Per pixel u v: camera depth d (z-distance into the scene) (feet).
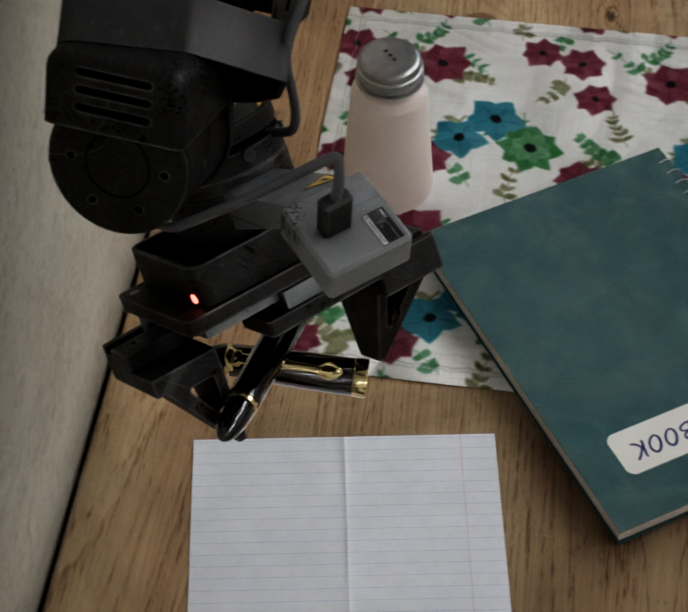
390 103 3.526
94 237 3.296
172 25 2.230
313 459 3.346
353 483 3.311
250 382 2.579
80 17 2.224
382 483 3.311
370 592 3.164
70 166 2.303
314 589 3.169
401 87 3.490
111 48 2.212
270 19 2.296
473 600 3.152
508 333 3.471
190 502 3.289
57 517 3.241
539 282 3.553
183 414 3.416
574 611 3.139
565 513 3.269
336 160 2.098
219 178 2.462
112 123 2.227
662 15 4.131
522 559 3.207
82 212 2.328
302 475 3.323
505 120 3.910
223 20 2.259
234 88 2.360
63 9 2.239
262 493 3.298
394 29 4.100
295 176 2.131
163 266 2.520
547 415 3.346
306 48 4.067
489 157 3.839
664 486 3.244
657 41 4.069
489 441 3.369
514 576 3.185
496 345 3.453
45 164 2.913
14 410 2.884
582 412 3.350
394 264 2.239
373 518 3.262
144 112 2.207
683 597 3.156
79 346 3.270
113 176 2.291
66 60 2.206
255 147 2.471
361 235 2.210
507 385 3.450
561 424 3.333
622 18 4.125
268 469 3.332
